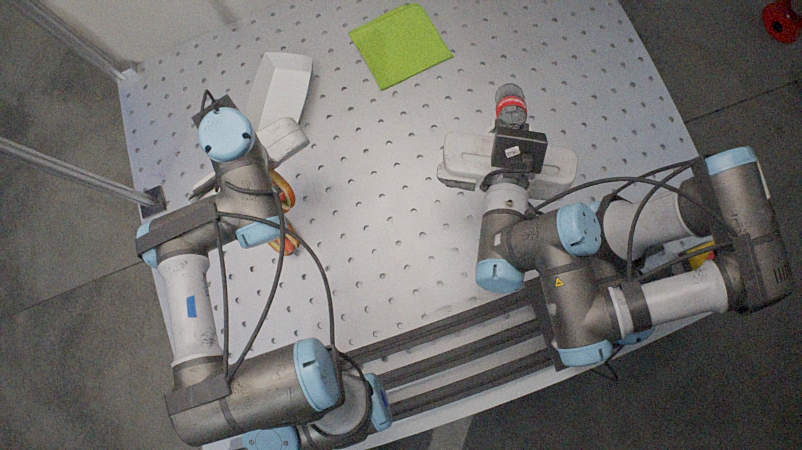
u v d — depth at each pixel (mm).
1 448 1738
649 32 1846
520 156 551
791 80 1760
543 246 492
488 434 1623
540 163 550
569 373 815
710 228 452
